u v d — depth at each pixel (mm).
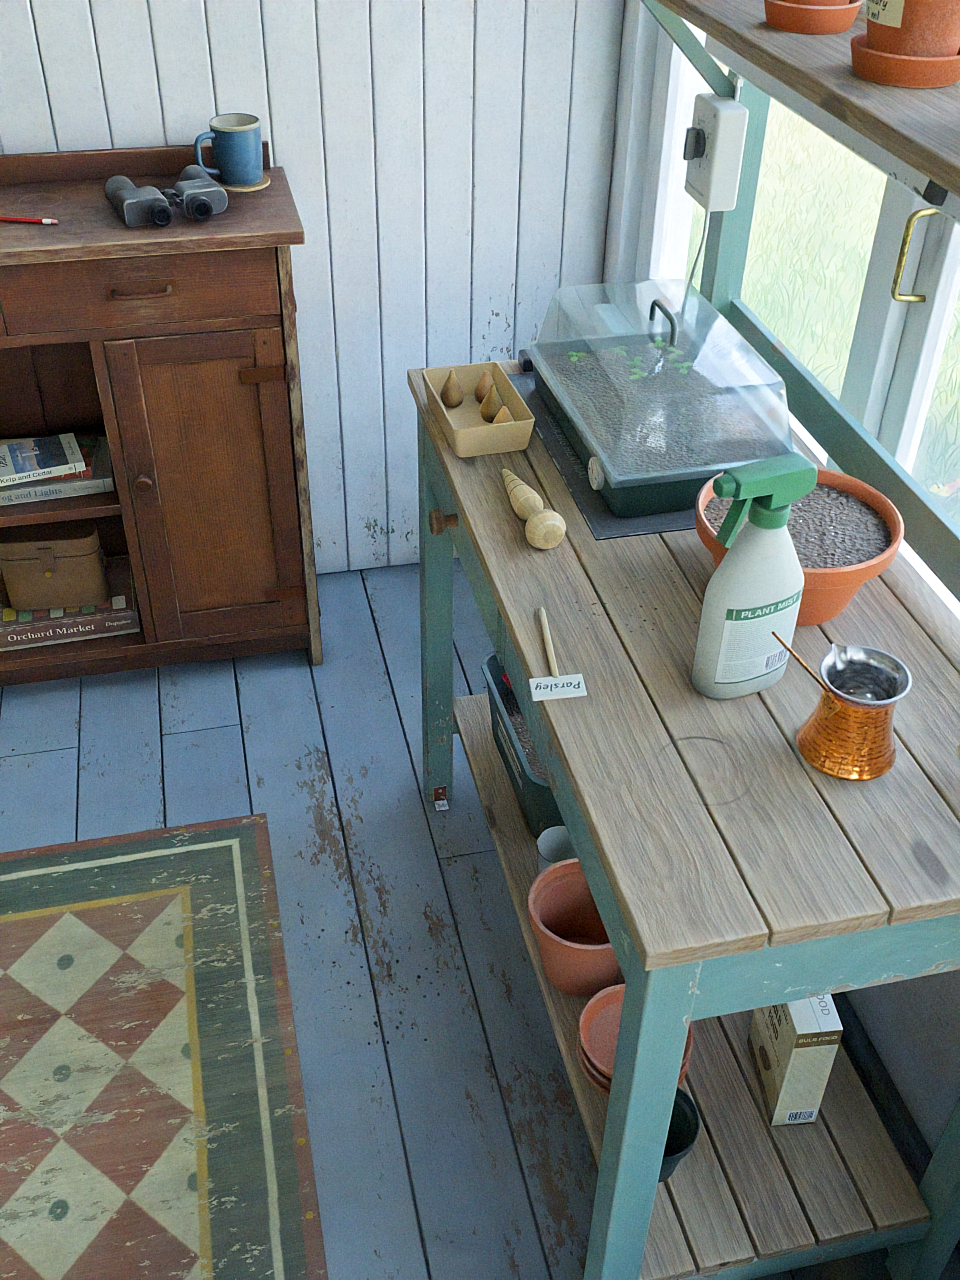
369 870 2077
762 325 1662
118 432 2104
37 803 2186
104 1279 1548
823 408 1508
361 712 2386
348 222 2280
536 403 1666
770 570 1121
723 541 1099
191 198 1952
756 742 1155
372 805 2194
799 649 1264
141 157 2105
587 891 1678
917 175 1003
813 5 1198
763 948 995
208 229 1936
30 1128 1705
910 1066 1678
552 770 1268
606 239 2416
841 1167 1466
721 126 1535
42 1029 1827
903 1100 1711
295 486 2242
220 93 2100
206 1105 1735
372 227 2296
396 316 2411
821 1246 1412
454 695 2428
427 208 2297
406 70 2143
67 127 2078
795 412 1582
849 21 1212
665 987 1019
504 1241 1594
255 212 1997
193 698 2411
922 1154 1650
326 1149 1689
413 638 2567
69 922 1981
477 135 2237
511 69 2181
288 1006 1864
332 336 2407
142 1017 1845
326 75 2120
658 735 1160
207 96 2098
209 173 2060
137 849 2103
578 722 1173
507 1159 1681
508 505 1470
